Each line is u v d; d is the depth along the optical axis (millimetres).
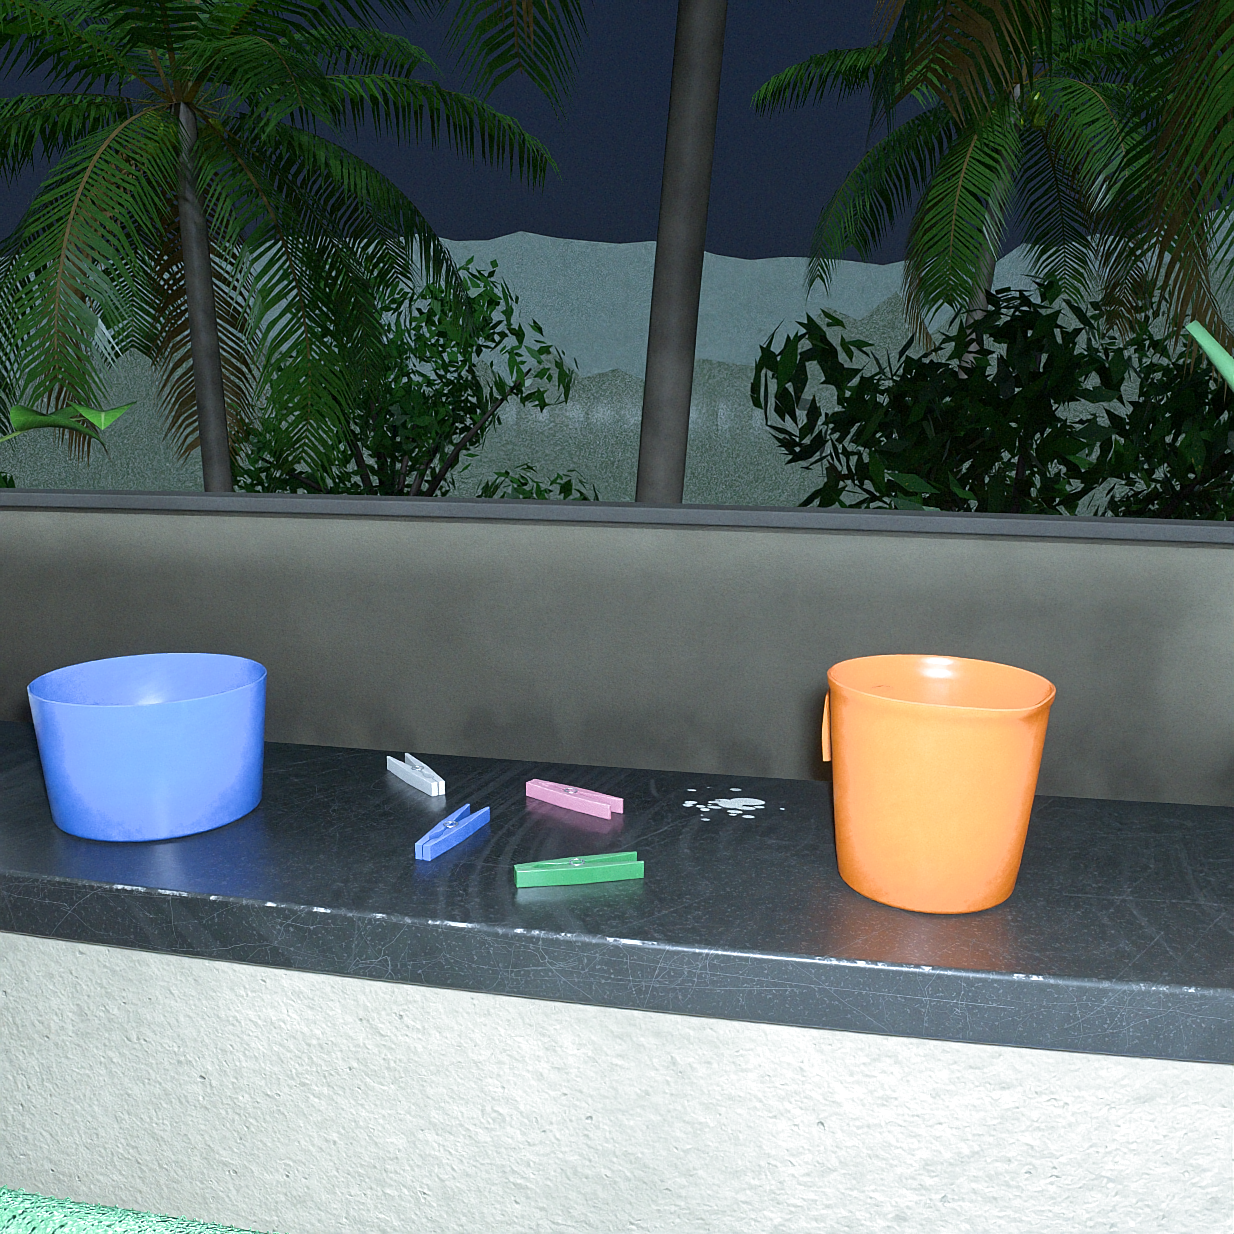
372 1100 641
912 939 563
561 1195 630
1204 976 523
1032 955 545
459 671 3659
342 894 607
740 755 3537
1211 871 648
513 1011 613
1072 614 3270
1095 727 3317
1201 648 3219
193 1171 677
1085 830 714
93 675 761
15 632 3951
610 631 3540
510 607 3587
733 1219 612
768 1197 606
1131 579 3221
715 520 3384
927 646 3366
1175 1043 518
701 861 661
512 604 3584
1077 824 725
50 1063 682
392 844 680
